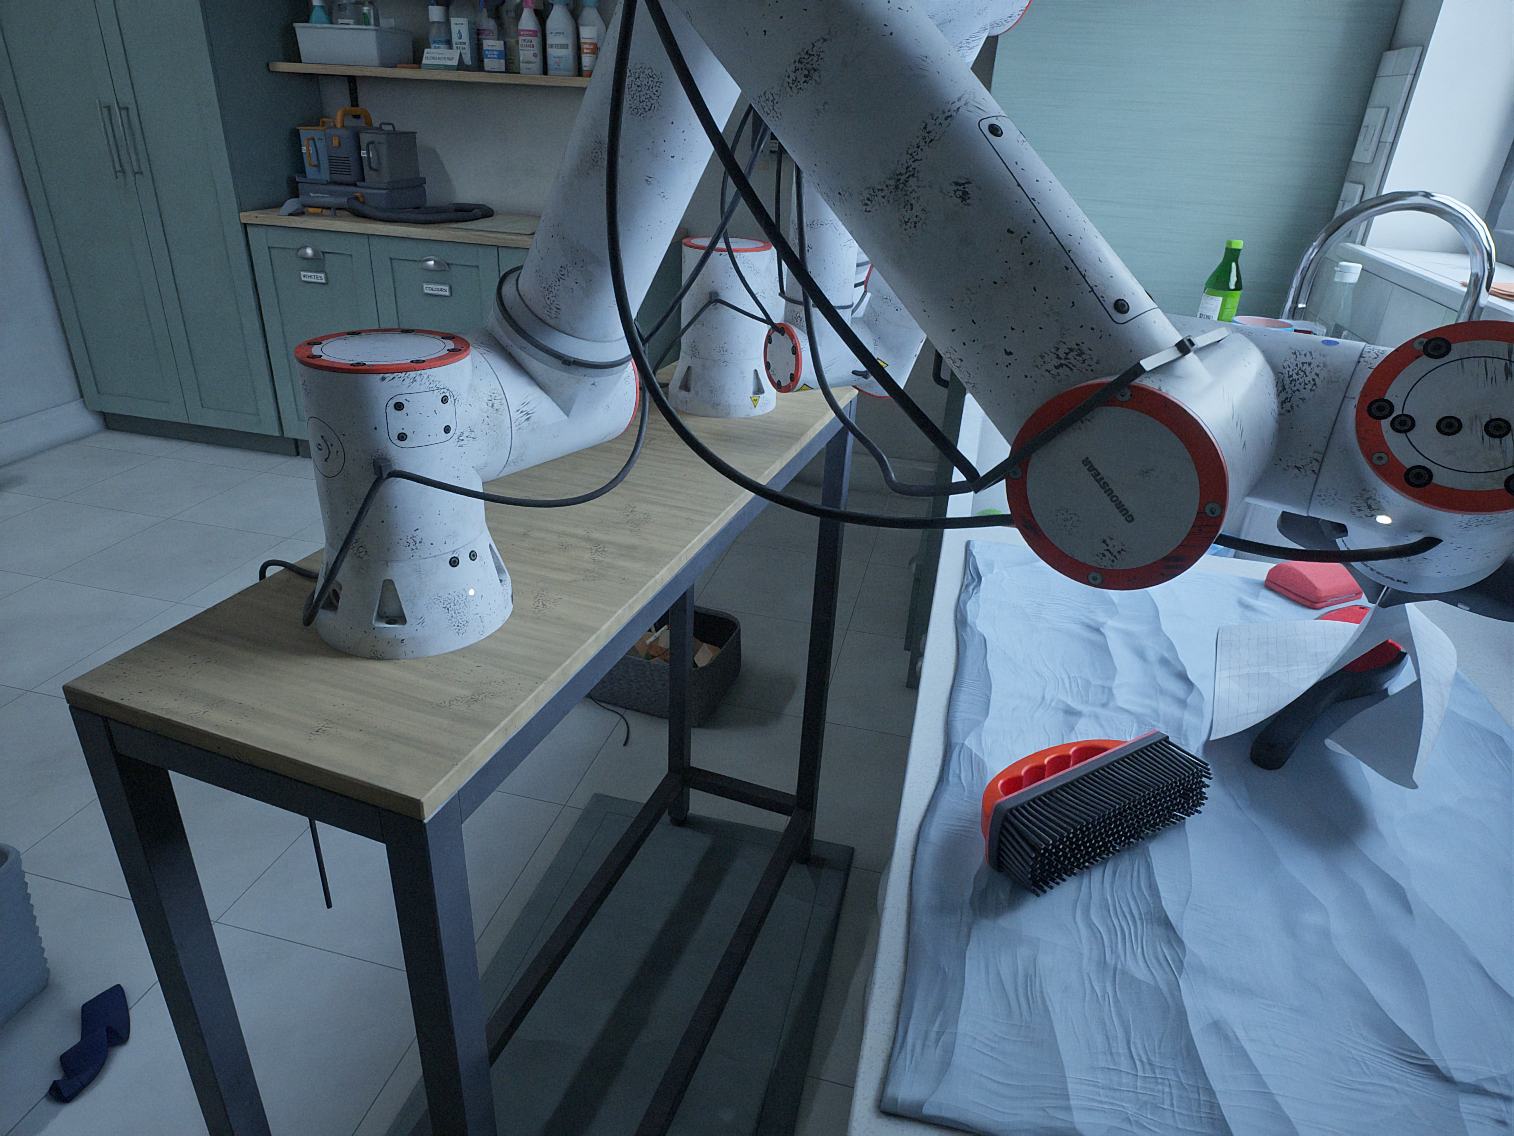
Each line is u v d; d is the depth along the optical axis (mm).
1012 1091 443
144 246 3321
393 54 3184
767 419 1244
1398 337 1397
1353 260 1561
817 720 1659
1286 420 399
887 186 363
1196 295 1853
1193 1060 463
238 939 1601
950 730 698
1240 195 1764
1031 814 556
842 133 367
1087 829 552
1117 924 540
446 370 641
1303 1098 447
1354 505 400
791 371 1052
